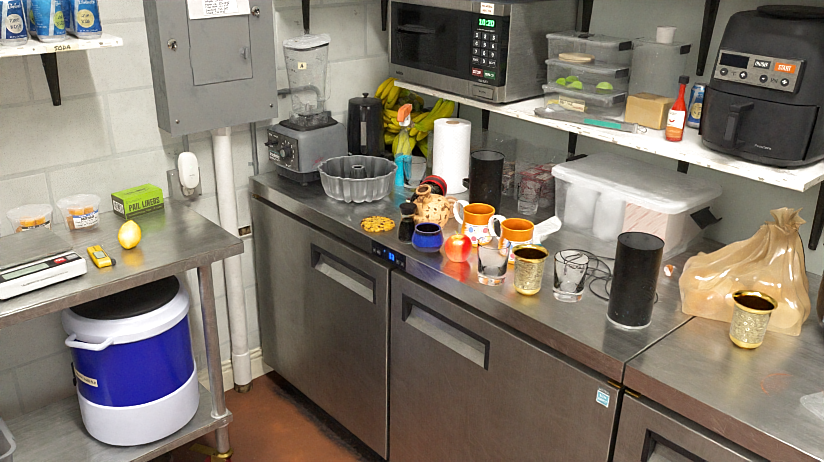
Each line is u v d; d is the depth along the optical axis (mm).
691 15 2068
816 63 1570
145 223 2146
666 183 2052
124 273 1847
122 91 2199
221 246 2007
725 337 1611
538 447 1782
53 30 1755
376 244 2068
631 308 1617
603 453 1625
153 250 1976
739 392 1422
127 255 1944
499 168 2136
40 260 1795
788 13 1622
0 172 2035
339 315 2328
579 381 1624
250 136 2553
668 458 1521
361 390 2345
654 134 1946
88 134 2169
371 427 2358
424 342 2022
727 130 1659
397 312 2082
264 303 2711
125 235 1953
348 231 2157
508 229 1888
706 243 2082
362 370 2309
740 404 1387
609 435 1598
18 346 2224
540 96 2340
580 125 2017
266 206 2505
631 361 1516
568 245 2052
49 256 1817
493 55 2129
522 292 1763
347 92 2785
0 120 1995
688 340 1596
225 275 2621
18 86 1998
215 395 2193
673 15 2108
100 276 1829
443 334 1974
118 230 2095
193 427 2179
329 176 2261
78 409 2248
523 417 1794
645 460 1538
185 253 1962
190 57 2190
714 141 1769
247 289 2753
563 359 1655
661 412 1483
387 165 2423
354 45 2739
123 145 2252
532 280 1742
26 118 2038
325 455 2488
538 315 1685
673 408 1448
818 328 1654
